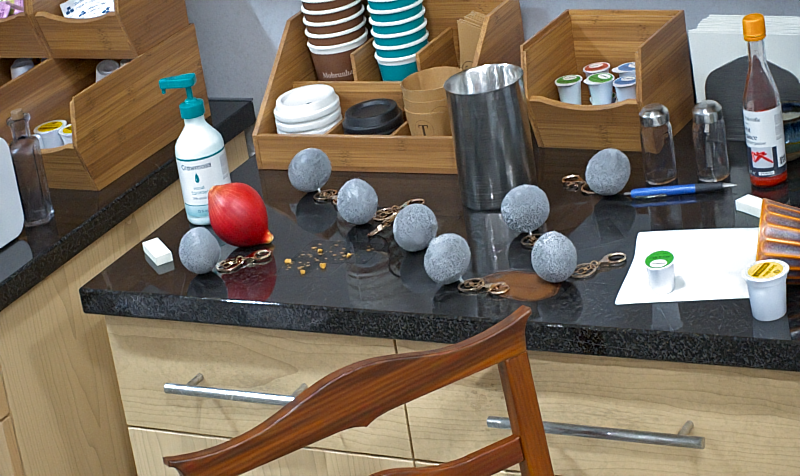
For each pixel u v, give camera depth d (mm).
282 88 2952
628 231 2488
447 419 2455
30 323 2800
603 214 2548
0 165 2814
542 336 2313
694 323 2237
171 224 2790
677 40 2731
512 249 2505
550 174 2698
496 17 2823
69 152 2935
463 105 2588
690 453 2300
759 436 2247
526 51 2733
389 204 2708
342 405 2146
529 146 2627
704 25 2676
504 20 2844
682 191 2552
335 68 2952
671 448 2310
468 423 2442
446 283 2441
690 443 2247
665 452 2316
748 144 2522
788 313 2216
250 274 2586
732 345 2194
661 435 2266
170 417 2683
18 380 2783
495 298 2389
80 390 2898
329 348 2508
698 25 2680
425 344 2432
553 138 2769
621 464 2352
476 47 2877
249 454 2106
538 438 2248
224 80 3218
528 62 2739
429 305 2406
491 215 2612
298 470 2603
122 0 2991
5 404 2765
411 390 2179
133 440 2733
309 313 2471
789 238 2227
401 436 2500
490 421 2374
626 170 2577
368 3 2994
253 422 2613
